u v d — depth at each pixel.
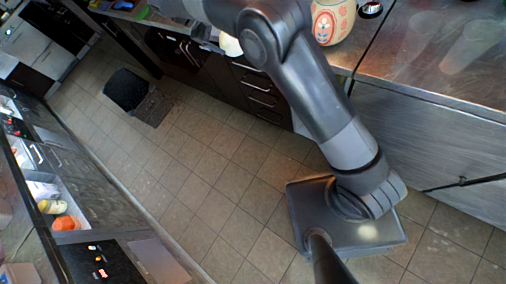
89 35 2.379
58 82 3.250
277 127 1.676
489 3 0.543
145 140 2.138
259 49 0.278
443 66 0.528
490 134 0.522
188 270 1.397
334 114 0.309
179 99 2.182
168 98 2.247
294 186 0.674
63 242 0.979
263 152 1.640
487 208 0.851
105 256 1.059
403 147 0.818
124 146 2.217
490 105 0.462
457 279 1.019
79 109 2.811
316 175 1.156
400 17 0.620
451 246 1.073
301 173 1.482
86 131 2.563
